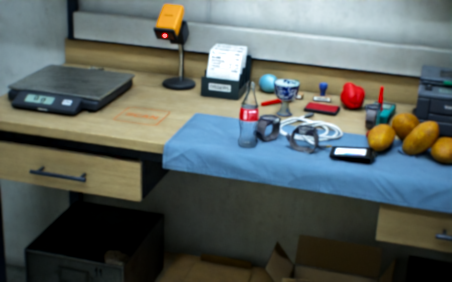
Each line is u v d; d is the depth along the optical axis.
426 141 1.954
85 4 2.655
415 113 2.151
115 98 2.366
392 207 1.922
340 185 1.910
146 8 2.599
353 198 2.633
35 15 2.722
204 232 2.840
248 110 1.971
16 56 2.800
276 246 2.467
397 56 2.377
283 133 2.113
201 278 2.630
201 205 2.804
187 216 2.836
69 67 2.495
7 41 2.789
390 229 1.944
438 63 2.351
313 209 2.688
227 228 2.808
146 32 2.576
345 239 2.694
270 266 2.363
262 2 2.484
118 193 2.128
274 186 2.698
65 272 2.401
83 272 2.377
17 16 2.743
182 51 2.490
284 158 1.953
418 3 2.353
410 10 2.367
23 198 3.011
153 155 2.083
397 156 2.006
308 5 2.447
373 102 2.444
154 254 2.635
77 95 2.228
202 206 2.805
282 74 2.526
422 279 2.501
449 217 1.891
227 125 2.174
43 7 2.703
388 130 2.007
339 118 2.280
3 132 2.189
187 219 2.841
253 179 1.968
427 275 2.491
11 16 2.749
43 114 2.197
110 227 2.761
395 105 2.345
